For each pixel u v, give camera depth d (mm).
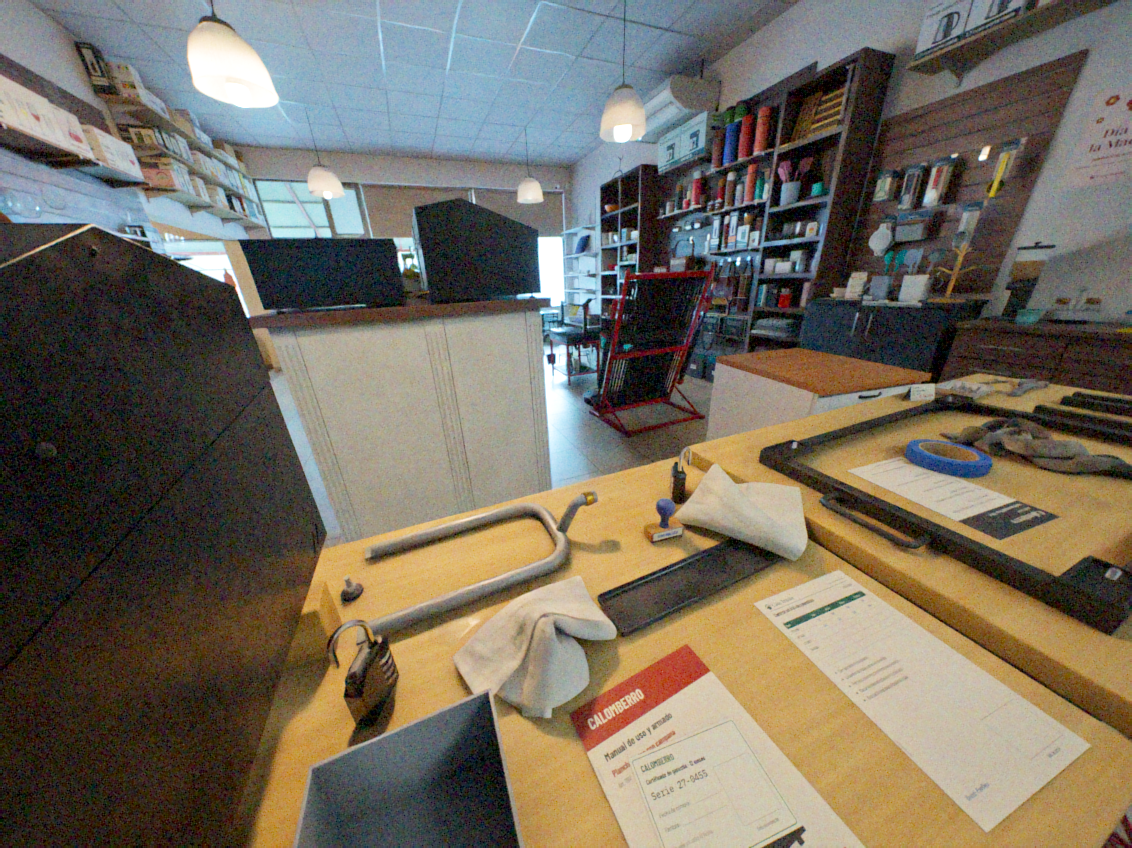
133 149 3270
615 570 500
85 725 156
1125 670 333
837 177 2622
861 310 2589
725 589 462
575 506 544
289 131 4846
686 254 4580
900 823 262
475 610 449
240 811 284
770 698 342
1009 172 2019
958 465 636
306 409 1405
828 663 369
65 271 188
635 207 4929
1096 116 1814
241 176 5049
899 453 730
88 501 176
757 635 402
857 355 2666
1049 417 801
